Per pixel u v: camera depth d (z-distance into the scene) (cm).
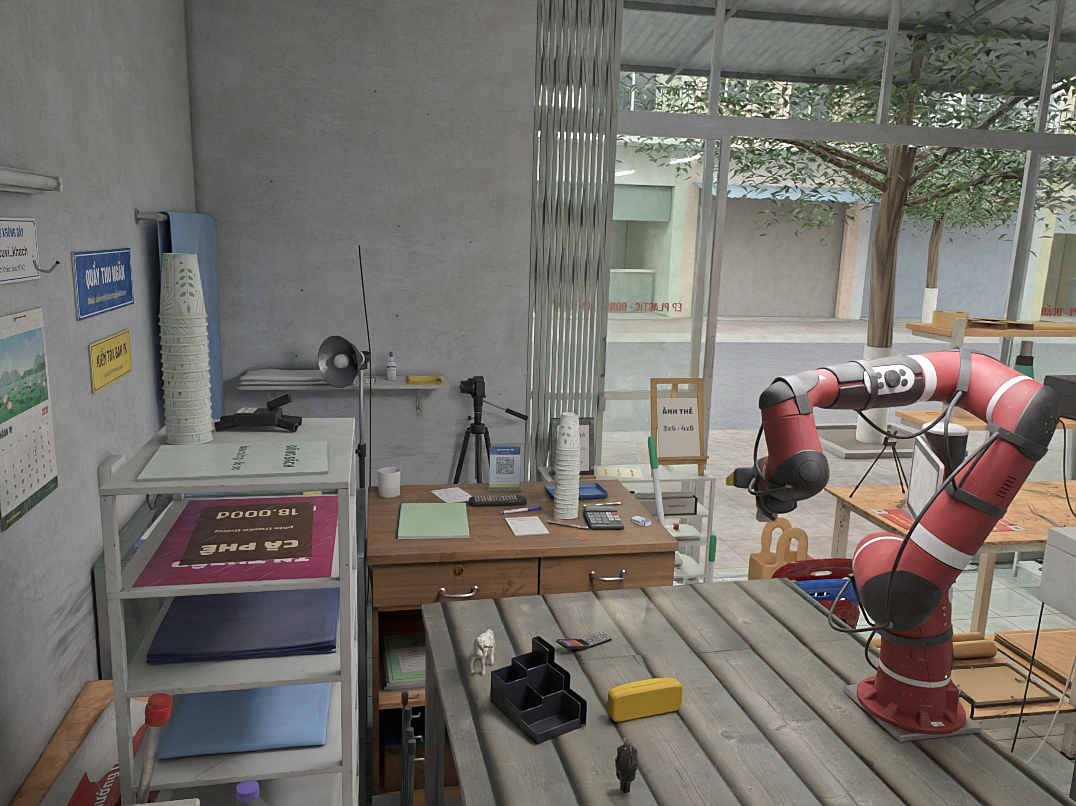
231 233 355.8
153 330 280.8
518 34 361.3
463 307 380.8
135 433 258.5
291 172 355.3
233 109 346.2
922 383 146.8
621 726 167.5
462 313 381.2
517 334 388.1
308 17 344.6
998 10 494.5
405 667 256.9
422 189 366.8
